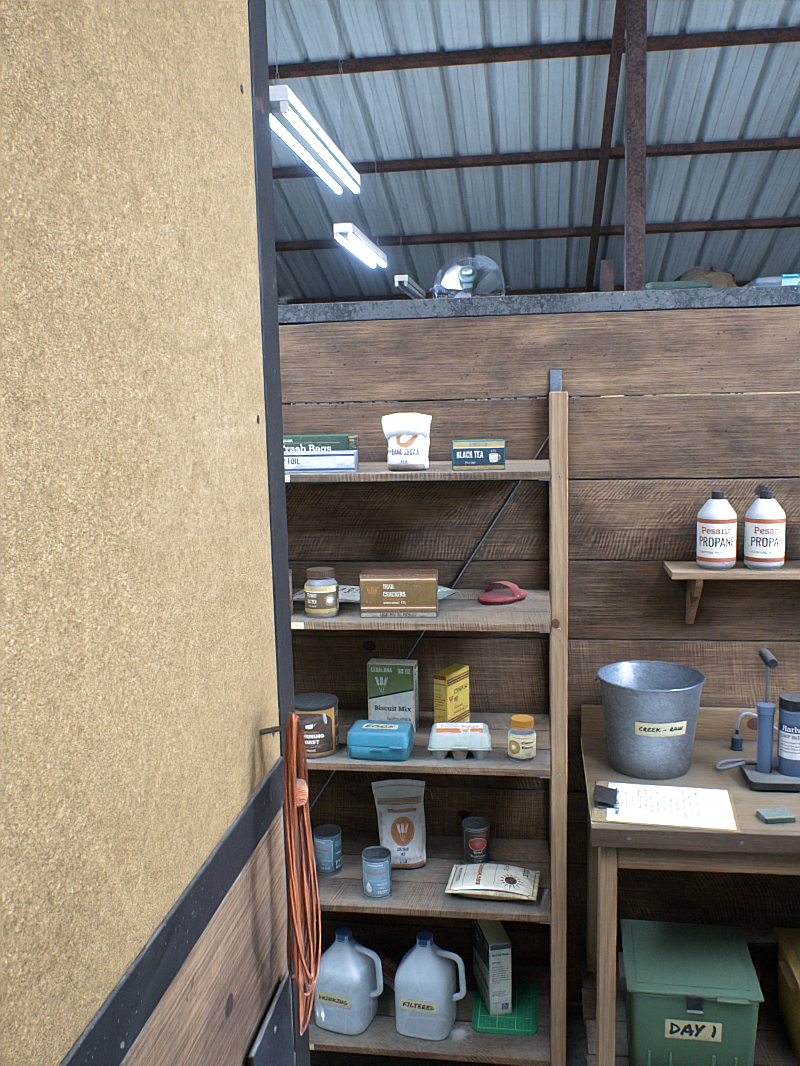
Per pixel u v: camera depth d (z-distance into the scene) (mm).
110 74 591
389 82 6529
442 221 8401
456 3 5766
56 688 524
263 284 919
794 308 2447
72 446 543
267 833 932
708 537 2421
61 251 530
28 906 493
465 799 2774
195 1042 734
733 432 2514
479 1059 2428
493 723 2626
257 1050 861
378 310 2598
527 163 7342
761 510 2397
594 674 2664
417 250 8949
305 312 2628
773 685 2596
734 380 2495
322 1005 2531
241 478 854
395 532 2686
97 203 574
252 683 884
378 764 2350
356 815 2829
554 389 2558
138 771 631
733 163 7443
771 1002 2544
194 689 735
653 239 8621
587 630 2649
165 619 678
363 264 9247
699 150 7111
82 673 554
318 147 3412
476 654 2704
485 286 6755
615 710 2368
